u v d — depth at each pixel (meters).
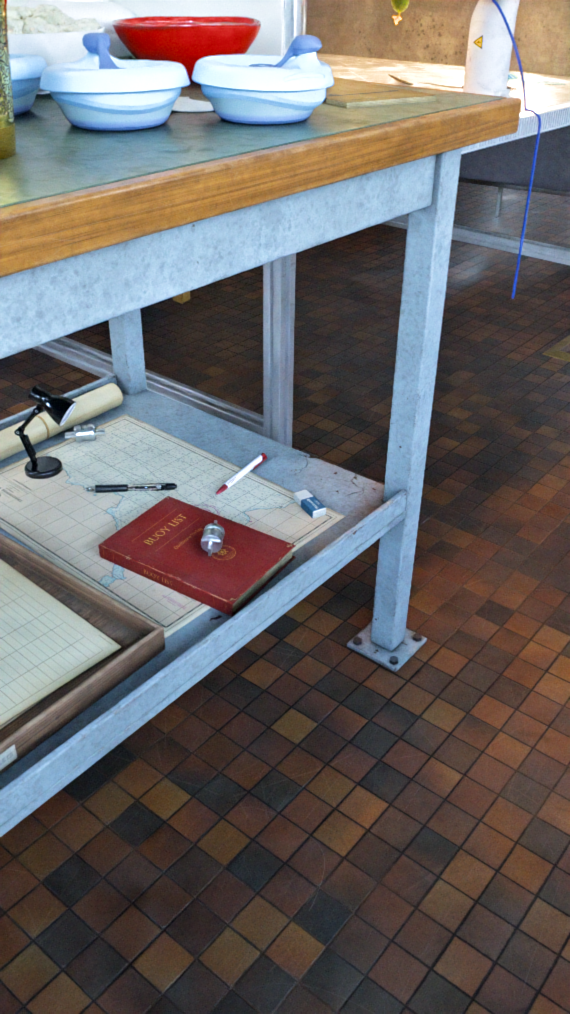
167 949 1.007
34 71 0.823
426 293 1.097
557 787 1.212
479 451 2.036
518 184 3.139
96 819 1.160
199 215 0.659
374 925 1.035
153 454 1.412
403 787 1.210
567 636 1.484
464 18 2.632
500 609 1.544
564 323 2.760
